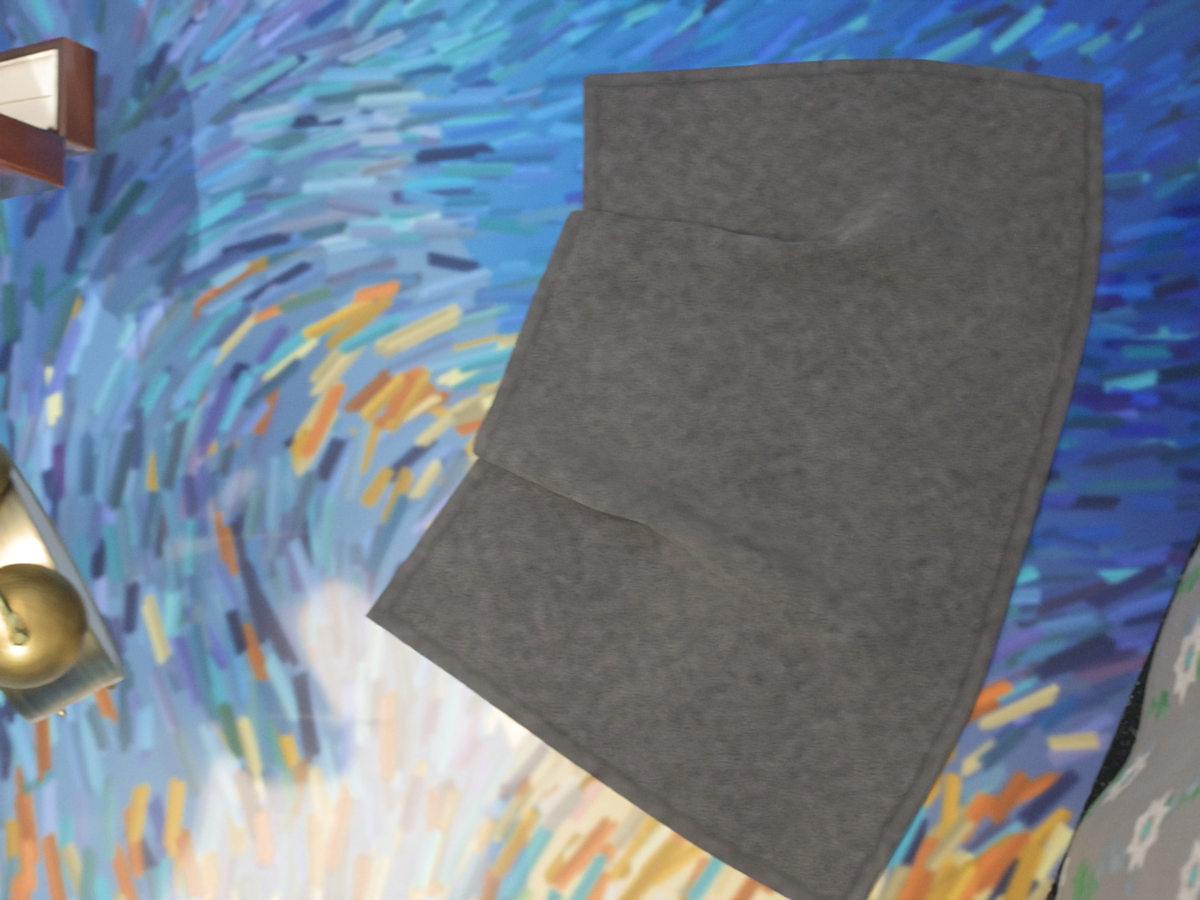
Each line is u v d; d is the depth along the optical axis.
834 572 0.937
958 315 0.977
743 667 0.927
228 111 1.040
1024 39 1.028
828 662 0.923
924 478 0.951
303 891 0.909
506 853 0.909
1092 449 0.956
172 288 1.009
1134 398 0.963
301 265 1.009
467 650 0.936
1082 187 0.995
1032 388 0.963
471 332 0.992
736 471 0.958
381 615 0.944
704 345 0.979
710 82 1.025
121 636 0.952
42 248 1.020
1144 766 0.856
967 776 0.909
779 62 1.032
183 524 0.968
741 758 0.913
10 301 1.012
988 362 0.968
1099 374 0.968
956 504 0.946
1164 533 0.941
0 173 0.729
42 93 0.765
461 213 1.014
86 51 0.775
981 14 1.034
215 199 1.024
